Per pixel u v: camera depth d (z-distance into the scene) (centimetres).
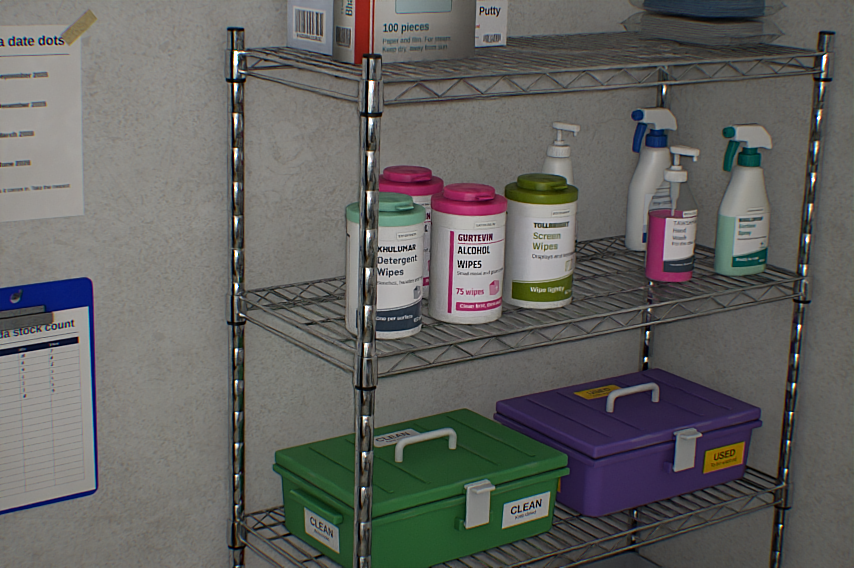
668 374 272.4
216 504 238.3
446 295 215.4
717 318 273.5
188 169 222.4
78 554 226.0
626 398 259.1
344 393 247.9
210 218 226.4
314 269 239.2
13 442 215.1
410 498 216.0
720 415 252.3
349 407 249.2
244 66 219.1
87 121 211.7
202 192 224.6
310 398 244.2
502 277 217.9
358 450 203.8
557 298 224.8
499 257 215.7
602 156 269.3
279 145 230.5
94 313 218.8
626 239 262.8
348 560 219.6
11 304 210.5
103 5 209.3
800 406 260.4
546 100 259.0
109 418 224.0
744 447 256.9
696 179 273.4
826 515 258.8
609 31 263.8
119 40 211.8
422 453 231.7
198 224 225.4
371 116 192.1
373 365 200.6
